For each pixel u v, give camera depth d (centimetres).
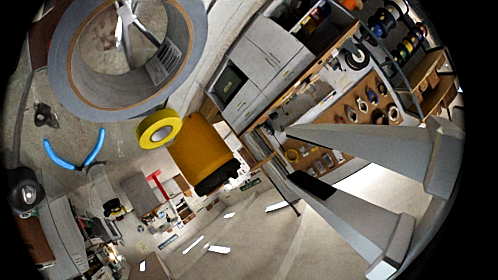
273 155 208.0
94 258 139.3
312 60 99.9
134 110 9.8
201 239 517.2
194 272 272.0
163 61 10.4
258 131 224.6
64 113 56.6
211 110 221.4
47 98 34.6
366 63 86.8
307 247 164.4
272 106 141.3
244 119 164.4
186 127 214.7
